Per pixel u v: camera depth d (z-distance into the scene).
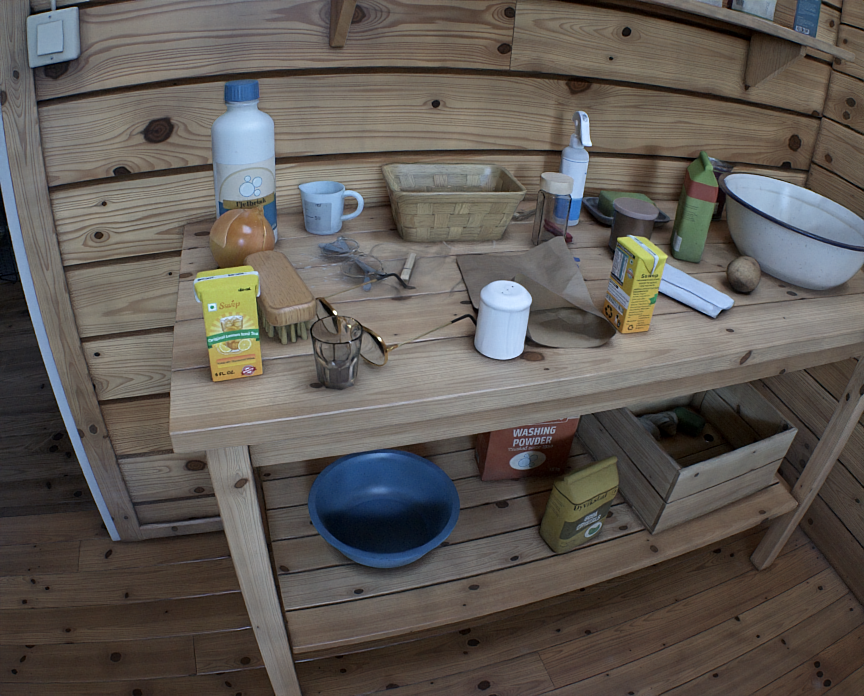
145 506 1.217
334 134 0.915
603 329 0.716
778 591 1.220
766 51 0.972
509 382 0.631
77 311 0.935
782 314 0.807
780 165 1.209
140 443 1.124
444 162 0.997
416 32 0.856
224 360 0.587
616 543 1.058
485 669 1.077
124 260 0.924
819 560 1.289
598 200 1.050
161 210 0.894
